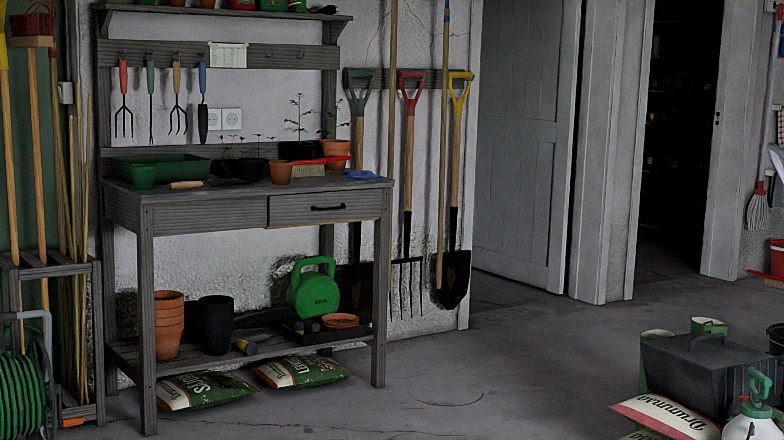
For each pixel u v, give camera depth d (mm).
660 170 7005
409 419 3443
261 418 3411
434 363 4065
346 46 3961
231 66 3601
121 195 3259
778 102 5714
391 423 3401
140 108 3510
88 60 3373
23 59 3403
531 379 3900
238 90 3717
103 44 3318
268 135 3825
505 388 3787
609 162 4943
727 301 5242
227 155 3655
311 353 4116
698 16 6510
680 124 6801
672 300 5229
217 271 3801
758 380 2723
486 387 3792
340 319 3746
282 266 3968
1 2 3026
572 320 4780
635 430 3339
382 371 3743
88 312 3531
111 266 3490
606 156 4940
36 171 3182
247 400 3580
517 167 5441
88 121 3128
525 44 5304
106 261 3477
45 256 3240
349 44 3967
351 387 3750
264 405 3535
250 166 3391
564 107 5079
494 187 5619
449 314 4531
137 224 3105
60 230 3320
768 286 5608
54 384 2815
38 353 3612
